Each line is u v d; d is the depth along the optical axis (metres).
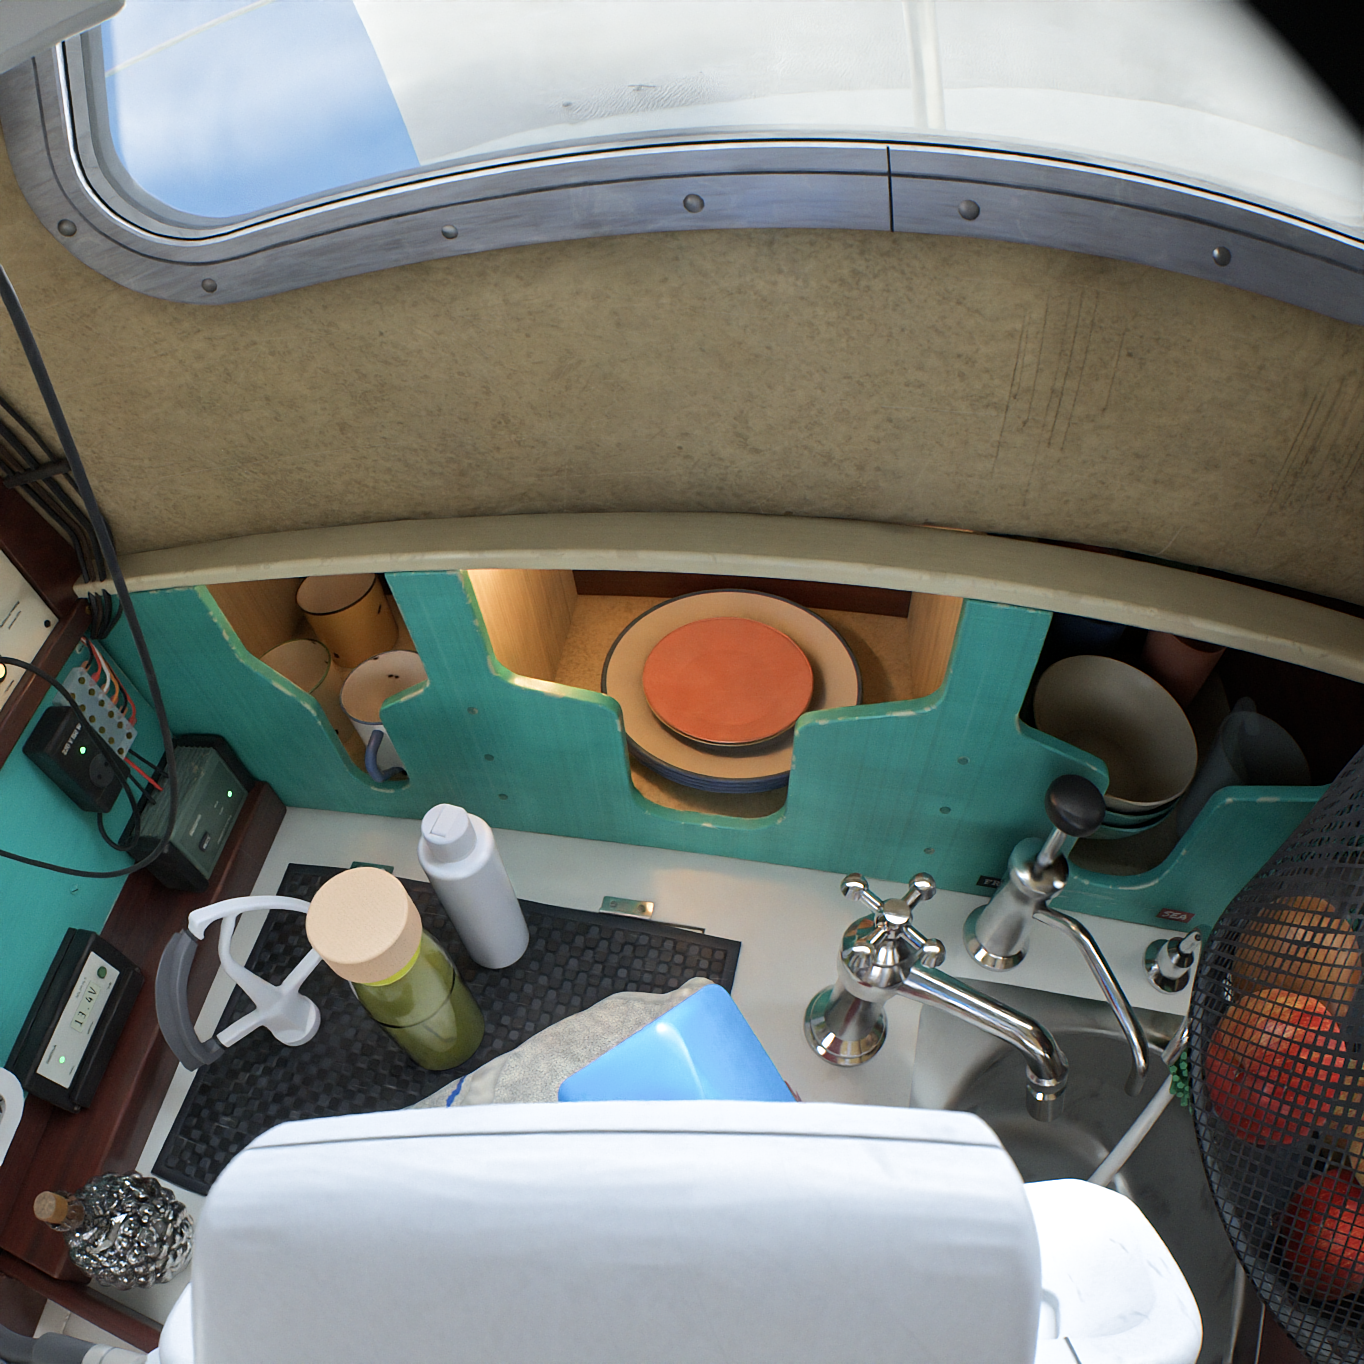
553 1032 0.566
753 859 0.594
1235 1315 0.306
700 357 0.294
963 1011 0.380
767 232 0.225
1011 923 0.446
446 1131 0.063
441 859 0.520
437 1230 0.055
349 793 0.731
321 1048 0.659
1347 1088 0.144
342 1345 0.056
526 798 0.640
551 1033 0.566
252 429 0.423
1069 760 0.368
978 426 0.261
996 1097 0.535
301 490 0.465
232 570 0.515
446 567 0.452
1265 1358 0.276
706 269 0.251
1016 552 0.307
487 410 0.366
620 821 0.620
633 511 0.406
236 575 0.518
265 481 0.465
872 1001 0.427
